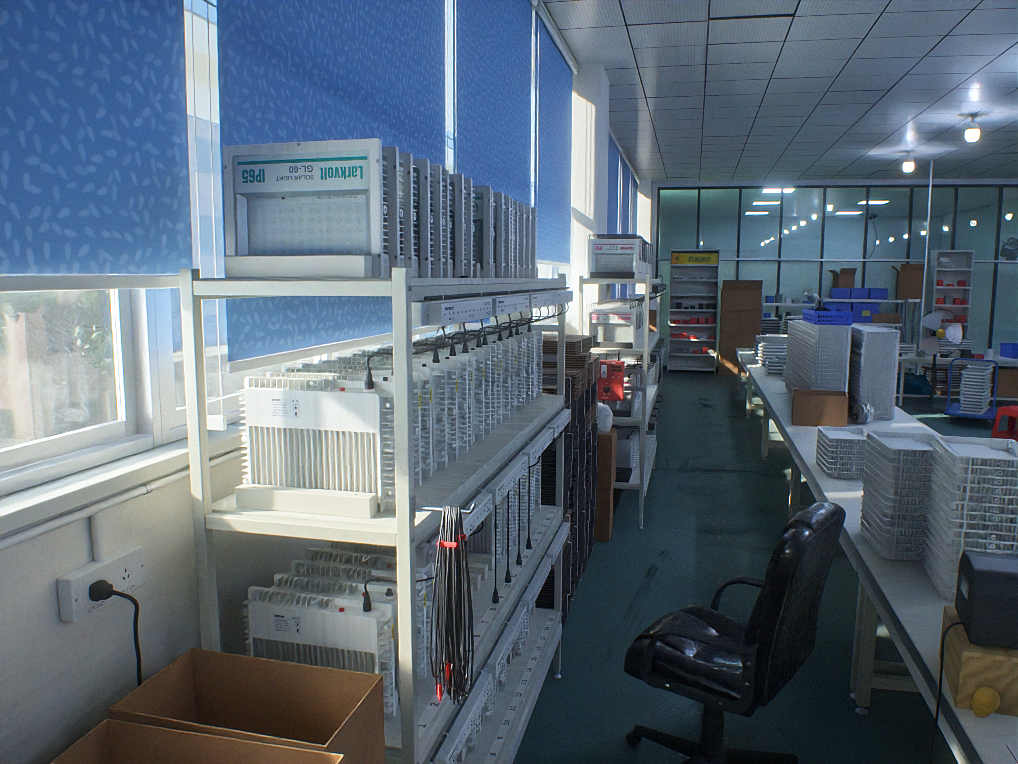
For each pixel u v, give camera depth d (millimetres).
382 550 2098
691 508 6155
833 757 2907
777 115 8752
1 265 1216
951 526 2608
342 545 2121
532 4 4995
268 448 1701
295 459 1680
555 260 6183
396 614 1776
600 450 5284
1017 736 1820
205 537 1645
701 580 4677
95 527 1490
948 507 2619
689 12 5377
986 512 2550
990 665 1914
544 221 5677
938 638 2347
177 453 1737
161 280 1594
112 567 1512
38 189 1281
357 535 1561
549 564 2887
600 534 5367
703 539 5419
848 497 3904
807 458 4762
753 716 3199
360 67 2508
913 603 2609
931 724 3114
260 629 1758
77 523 1466
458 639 1500
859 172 13280
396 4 2781
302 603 1738
